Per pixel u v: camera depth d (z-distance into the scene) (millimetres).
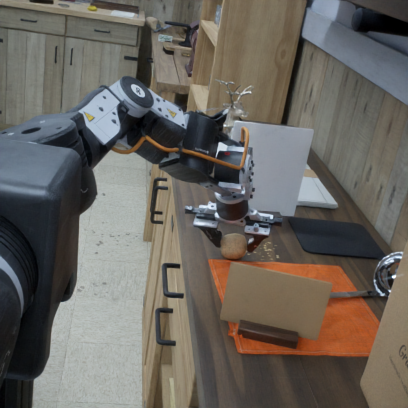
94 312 2374
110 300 2467
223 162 898
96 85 3951
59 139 600
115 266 2720
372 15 861
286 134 1214
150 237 2977
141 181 3689
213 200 1328
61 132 604
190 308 948
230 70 2016
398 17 798
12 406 541
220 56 1993
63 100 3967
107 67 3909
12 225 441
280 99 2078
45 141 591
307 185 1470
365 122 1451
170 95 2691
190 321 934
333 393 796
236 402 751
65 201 468
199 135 891
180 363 1076
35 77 3886
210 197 1341
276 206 1280
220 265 1061
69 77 3909
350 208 1415
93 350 2162
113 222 3119
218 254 1101
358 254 1185
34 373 470
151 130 840
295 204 1286
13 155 482
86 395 1952
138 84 830
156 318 1230
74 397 1935
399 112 1278
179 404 1036
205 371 796
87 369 2066
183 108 3767
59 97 3956
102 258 2766
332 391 799
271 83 2051
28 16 3728
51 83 3912
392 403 713
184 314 1089
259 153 1222
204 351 834
